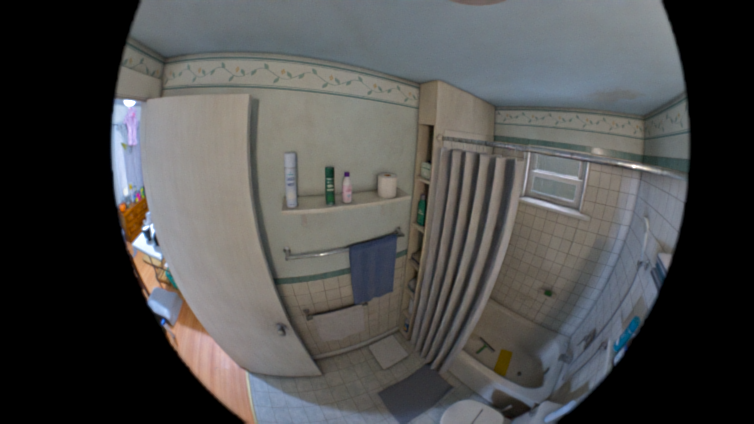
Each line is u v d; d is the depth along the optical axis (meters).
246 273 0.408
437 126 0.997
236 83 0.494
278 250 0.657
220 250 0.345
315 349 0.728
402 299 1.221
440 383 0.601
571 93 0.602
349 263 0.916
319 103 0.760
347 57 0.723
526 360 0.510
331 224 0.841
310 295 0.755
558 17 0.222
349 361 0.794
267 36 0.433
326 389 0.430
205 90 0.383
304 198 0.717
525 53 0.452
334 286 0.854
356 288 0.867
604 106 0.512
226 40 0.346
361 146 0.915
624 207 0.350
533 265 0.980
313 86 0.732
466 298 0.670
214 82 0.413
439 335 0.778
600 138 0.608
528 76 0.625
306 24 0.422
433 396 0.473
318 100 0.756
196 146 0.299
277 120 0.645
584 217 0.648
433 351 0.802
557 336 0.454
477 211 0.712
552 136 0.985
